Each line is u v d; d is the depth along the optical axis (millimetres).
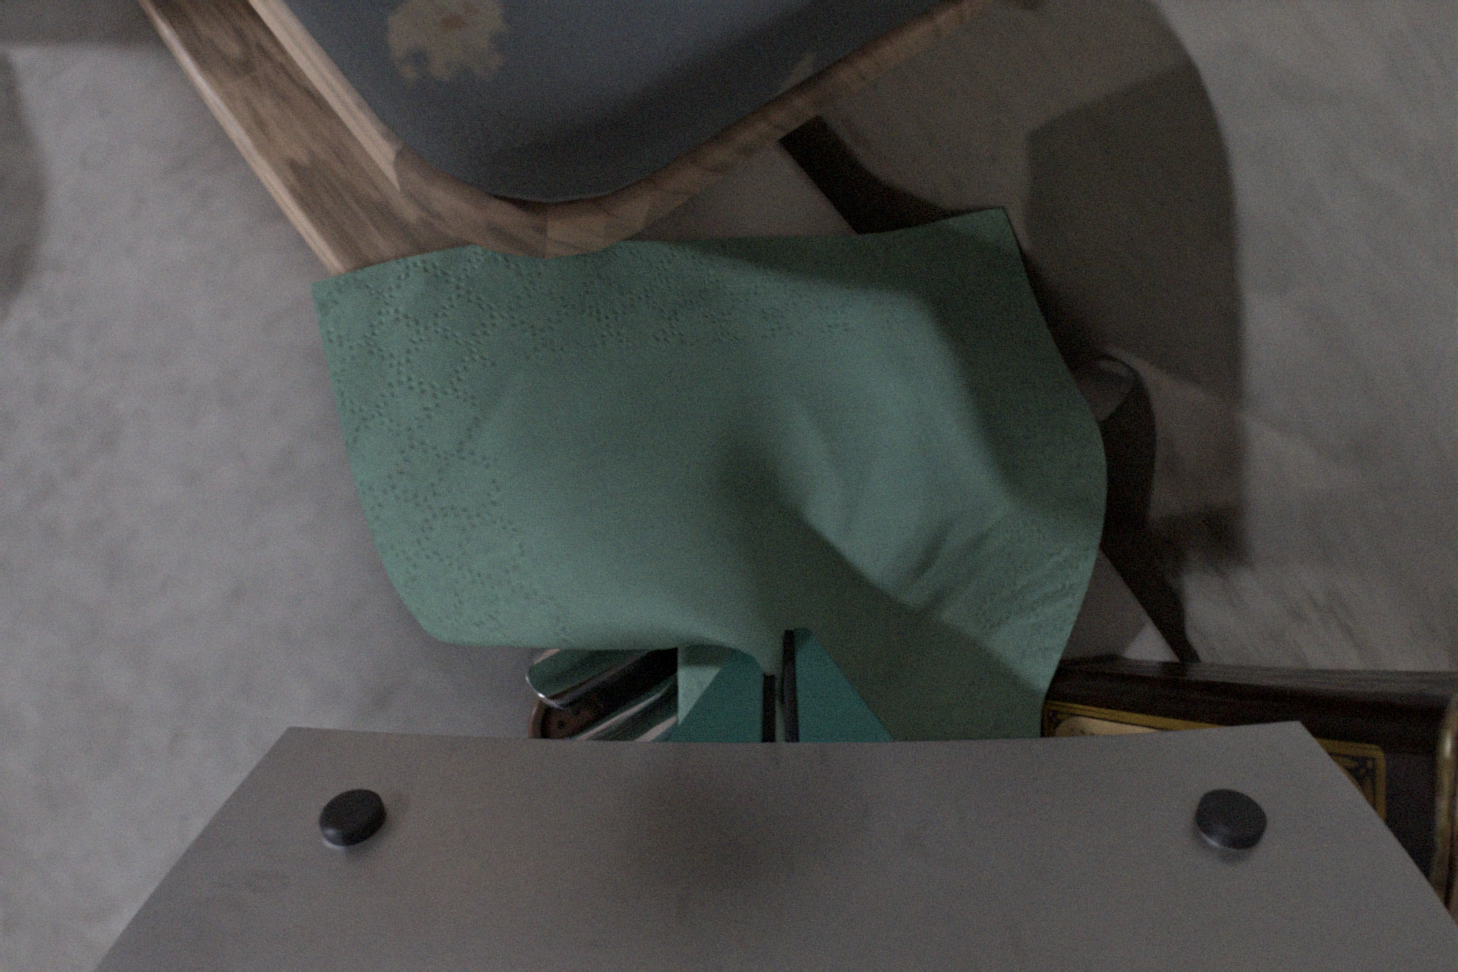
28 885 127
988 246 191
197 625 147
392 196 159
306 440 159
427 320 156
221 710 146
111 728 139
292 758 72
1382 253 117
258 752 147
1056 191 169
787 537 158
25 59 151
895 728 180
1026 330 188
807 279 195
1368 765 100
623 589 125
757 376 182
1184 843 56
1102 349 190
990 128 172
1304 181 122
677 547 130
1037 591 177
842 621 161
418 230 159
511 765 71
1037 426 173
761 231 196
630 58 63
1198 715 136
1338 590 172
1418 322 118
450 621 137
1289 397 153
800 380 186
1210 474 186
